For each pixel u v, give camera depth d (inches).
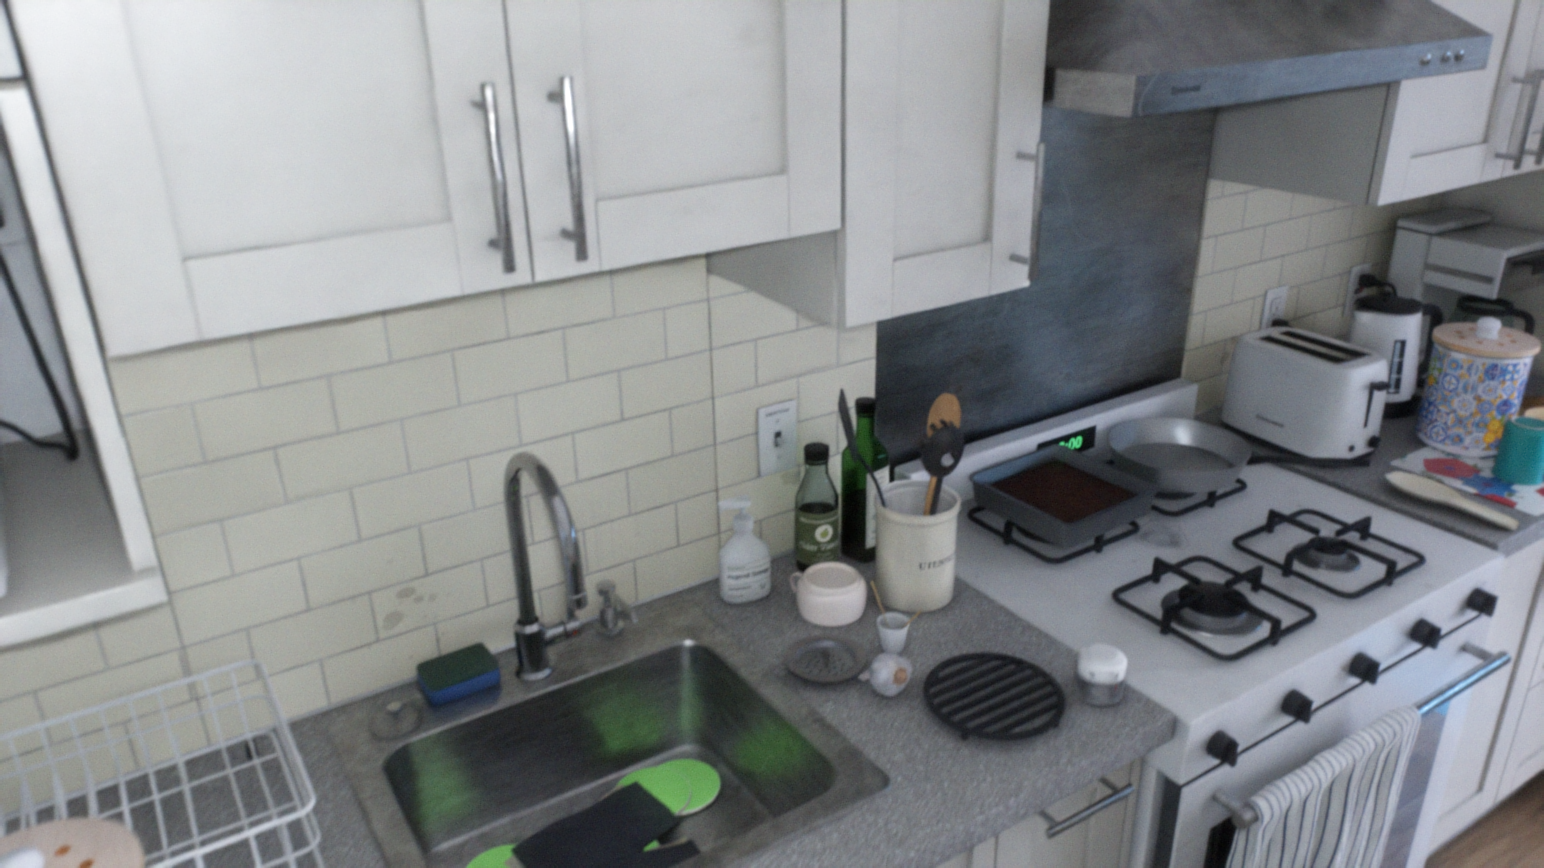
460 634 61.10
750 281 58.36
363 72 37.72
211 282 37.03
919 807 50.61
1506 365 78.87
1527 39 75.80
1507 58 75.32
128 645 51.84
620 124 43.24
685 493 66.16
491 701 58.39
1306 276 93.30
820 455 66.70
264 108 36.47
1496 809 99.48
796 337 66.80
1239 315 90.03
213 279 37.04
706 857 48.01
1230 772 59.43
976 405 77.27
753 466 68.26
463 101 39.48
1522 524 73.23
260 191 37.21
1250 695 58.32
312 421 53.02
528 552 61.72
